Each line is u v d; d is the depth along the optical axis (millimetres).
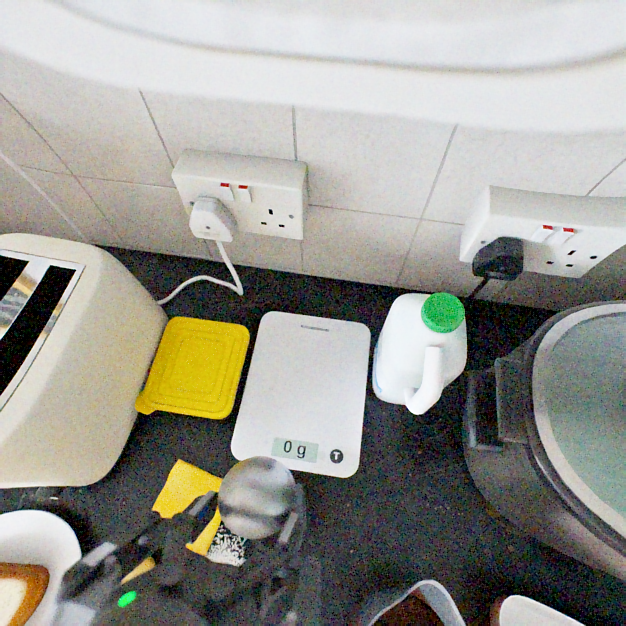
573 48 121
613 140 336
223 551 451
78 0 132
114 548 212
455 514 467
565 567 447
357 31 120
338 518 466
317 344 547
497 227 389
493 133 340
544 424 321
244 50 131
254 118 370
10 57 376
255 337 572
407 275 571
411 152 375
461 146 358
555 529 359
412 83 129
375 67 127
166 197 503
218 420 519
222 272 623
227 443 506
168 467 493
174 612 154
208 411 486
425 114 139
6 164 515
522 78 123
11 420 333
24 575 424
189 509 265
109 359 425
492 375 395
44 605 429
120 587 192
